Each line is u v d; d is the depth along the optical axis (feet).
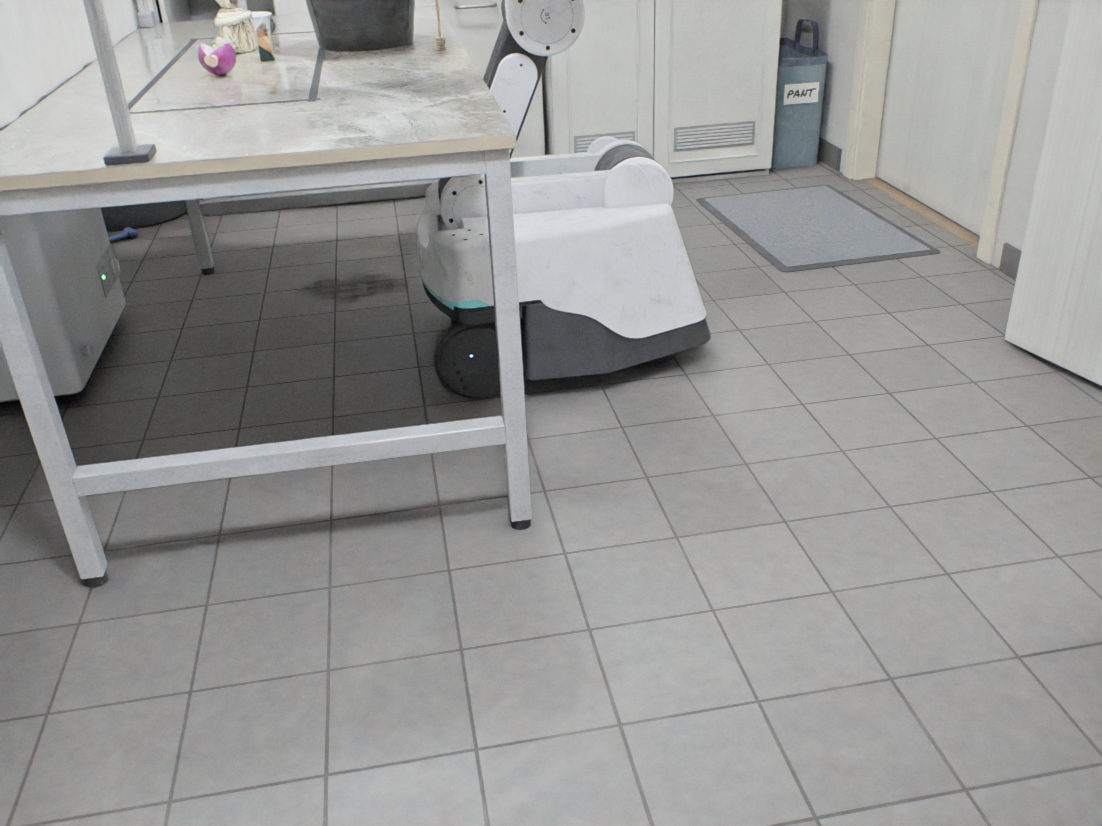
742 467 6.377
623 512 5.993
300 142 4.763
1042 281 7.259
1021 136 8.595
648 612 5.194
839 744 4.382
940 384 7.244
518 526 5.865
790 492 6.108
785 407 7.038
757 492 6.123
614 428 6.876
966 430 6.666
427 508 6.114
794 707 4.581
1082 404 6.908
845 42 11.537
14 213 4.551
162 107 5.613
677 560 5.566
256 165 4.602
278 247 10.459
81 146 4.870
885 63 11.130
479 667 4.890
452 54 6.777
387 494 6.268
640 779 4.259
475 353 7.089
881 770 4.250
